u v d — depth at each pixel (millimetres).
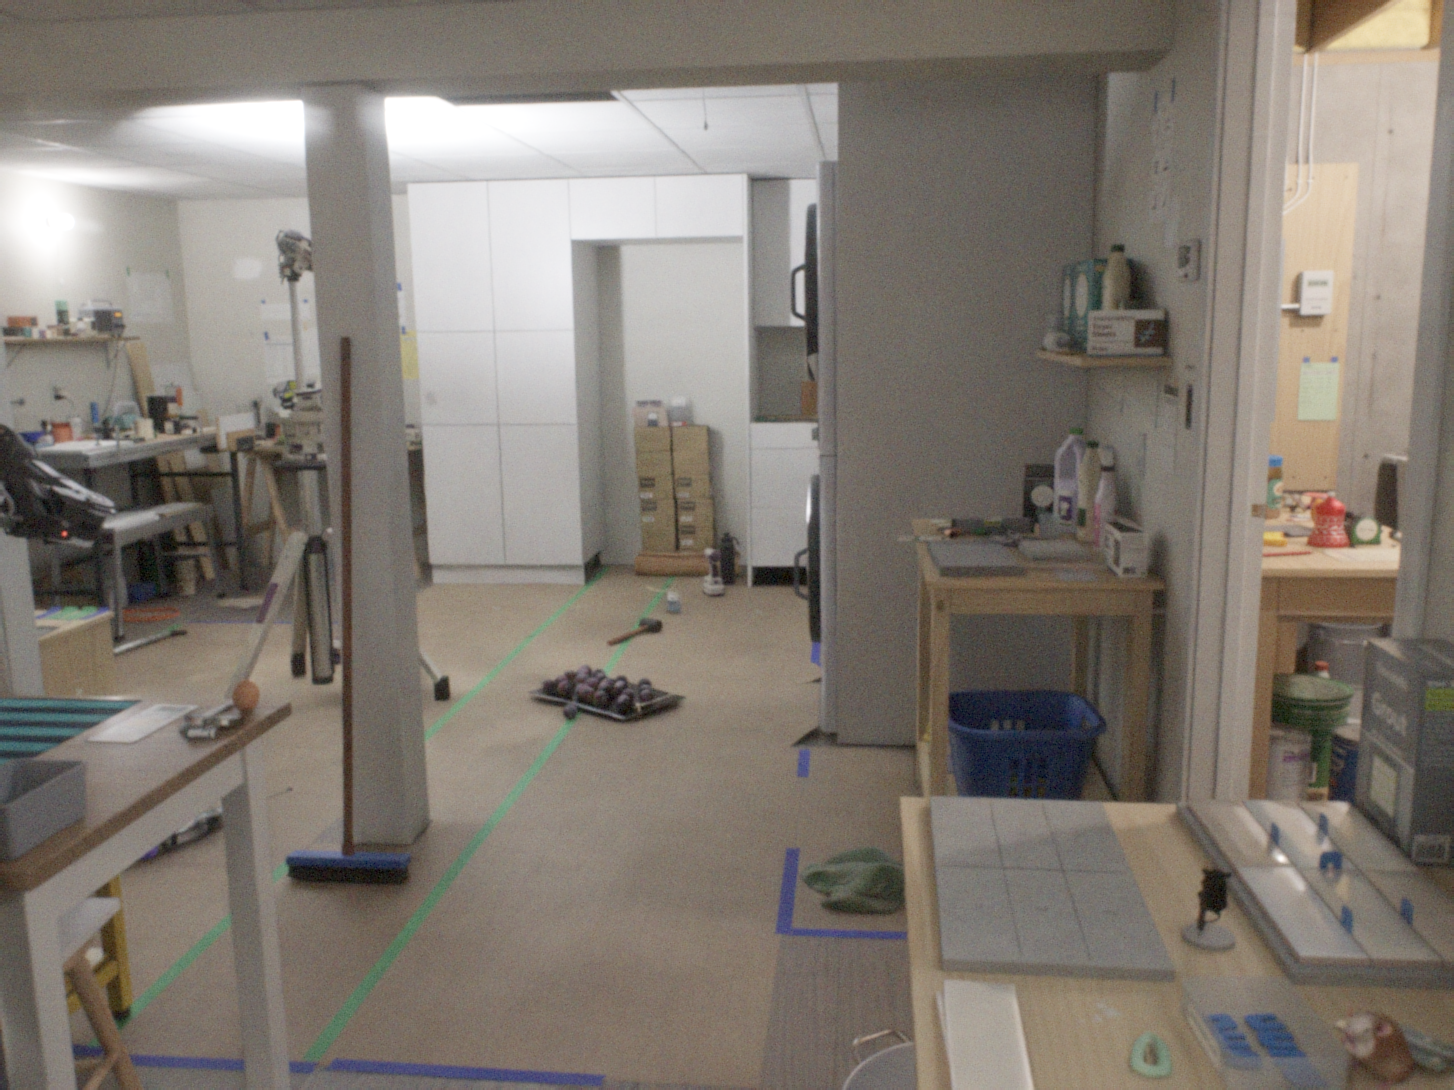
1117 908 1232
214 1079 2350
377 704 3339
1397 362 4732
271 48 3014
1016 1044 994
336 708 4640
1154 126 2977
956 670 4077
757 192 6604
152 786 1779
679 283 7052
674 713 4519
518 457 6682
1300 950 1125
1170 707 2797
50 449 5388
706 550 6501
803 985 2652
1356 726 2909
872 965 2730
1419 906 1205
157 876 3229
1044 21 2815
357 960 2784
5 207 5840
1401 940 1141
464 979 2695
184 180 6312
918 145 3803
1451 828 1332
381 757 3365
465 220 6491
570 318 6521
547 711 4567
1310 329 4728
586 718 4477
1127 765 2919
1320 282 4643
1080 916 1216
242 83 3037
